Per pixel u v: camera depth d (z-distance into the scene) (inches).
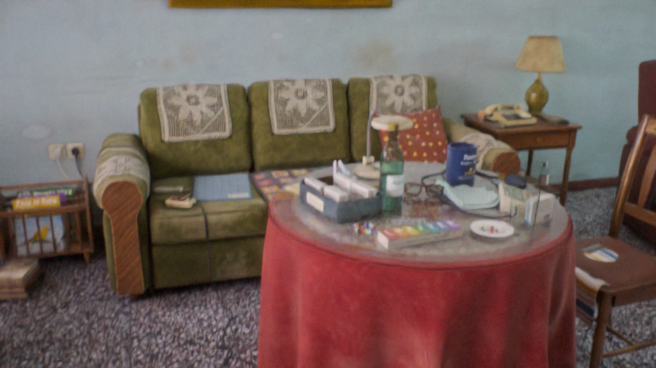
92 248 122.88
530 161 159.70
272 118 125.99
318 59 140.20
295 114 127.37
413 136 130.07
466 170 80.81
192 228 105.93
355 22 140.15
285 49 137.29
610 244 91.57
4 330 100.60
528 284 62.98
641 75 141.96
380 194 70.93
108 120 130.73
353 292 62.18
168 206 107.81
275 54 136.97
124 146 116.76
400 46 145.09
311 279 64.17
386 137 129.24
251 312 106.99
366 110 131.65
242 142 125.01
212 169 124.30
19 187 119.63
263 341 76.23
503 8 149.99
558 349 74.62
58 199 122.28
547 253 63.60
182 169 122.58
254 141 126.82
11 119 125.14
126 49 127.57
